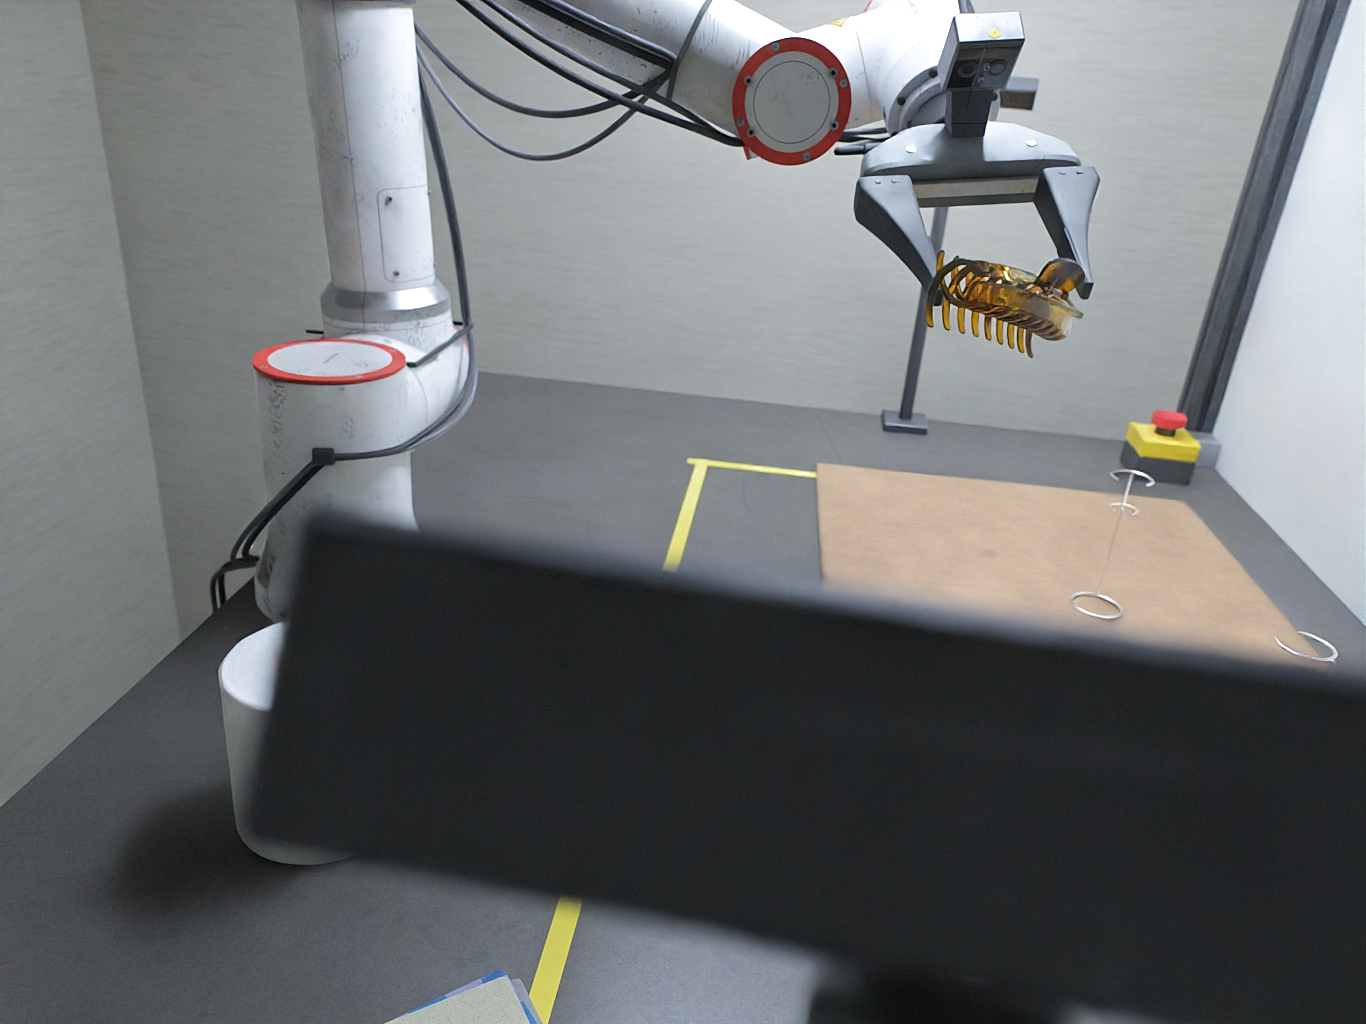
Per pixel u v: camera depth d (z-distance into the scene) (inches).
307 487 32.33
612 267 70.65
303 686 3.30
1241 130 62.23
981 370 69.97
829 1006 3.83
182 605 87.15
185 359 77.96
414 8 65.87
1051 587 40.10
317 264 73.52
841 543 42.25
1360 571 40.30
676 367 72.85
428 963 22.34
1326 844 2.90
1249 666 2.98
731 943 23.40
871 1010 3.70
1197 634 37.62
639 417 54.81
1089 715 3.01
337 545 3.34
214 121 70.52
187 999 21.20
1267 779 2.93
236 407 78.99
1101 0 60.56
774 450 51.86
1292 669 2.97
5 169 64.23
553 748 3.18
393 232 35.26
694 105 28.20
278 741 3.29
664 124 66.50
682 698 3.15
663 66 27.04
